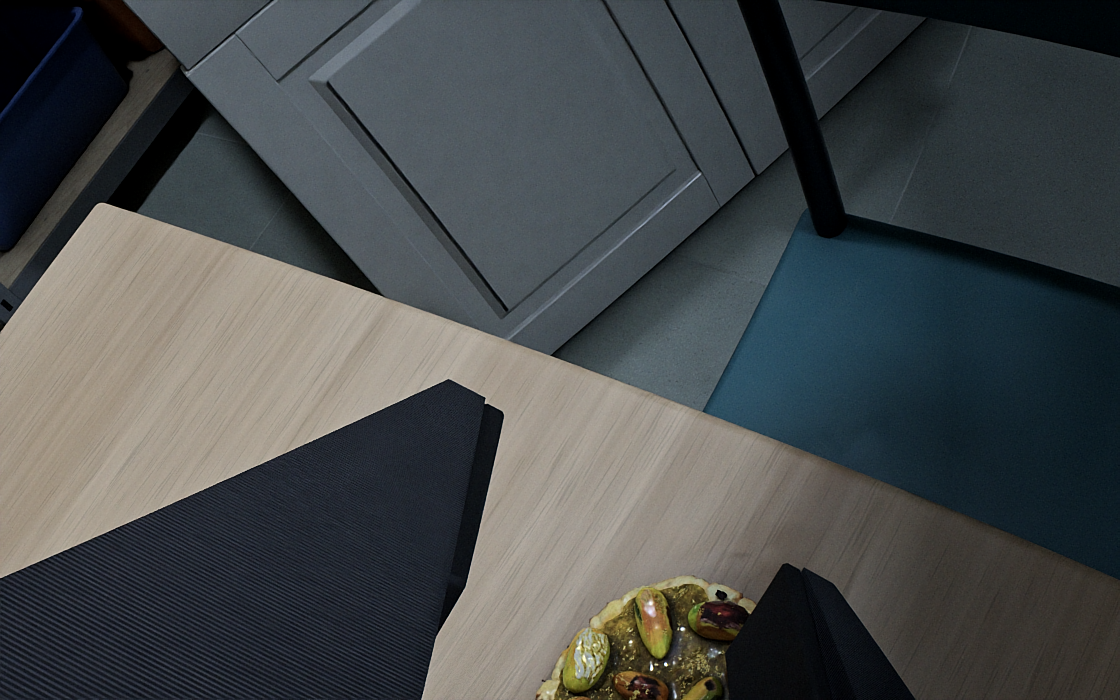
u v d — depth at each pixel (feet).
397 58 3.682
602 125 4.003
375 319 1.497
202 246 1.765
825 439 2.060
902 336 2.052
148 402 1.660
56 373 1.810
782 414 2.141
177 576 0.197
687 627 1.018
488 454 0.325
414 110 3.793
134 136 6.332
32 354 1.869
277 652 0.189
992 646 0.865
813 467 1.060
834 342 2.141
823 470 1.052
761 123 4.175
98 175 6.285
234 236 5.936
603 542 1.162
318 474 0.257
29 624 0.170
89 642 0.172
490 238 4.129
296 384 1.519
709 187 4.275
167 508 0.217
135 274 1.822
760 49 2.006
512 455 1.280
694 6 3.838
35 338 1.886
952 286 2.026
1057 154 3.507
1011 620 0.863
